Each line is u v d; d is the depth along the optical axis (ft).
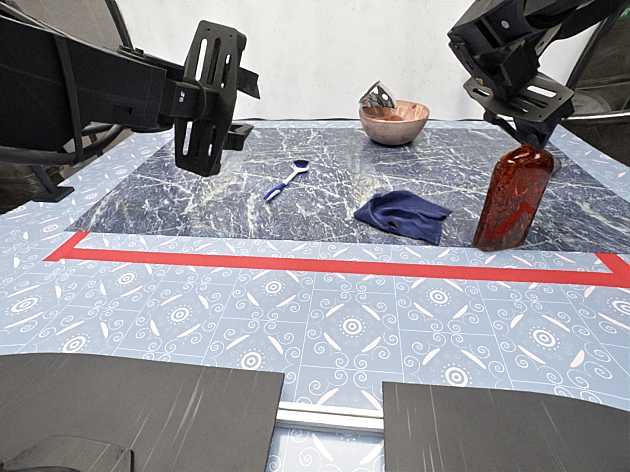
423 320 1.532
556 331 1.452
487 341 1.429
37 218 2.358
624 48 4.937
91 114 0.678
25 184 3.905
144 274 1.848
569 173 2.589
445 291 1.668
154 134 3.645
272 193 2.414
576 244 1.906
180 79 0.943
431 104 3.606
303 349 1.434
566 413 1.109
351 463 1.082
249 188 2.578
